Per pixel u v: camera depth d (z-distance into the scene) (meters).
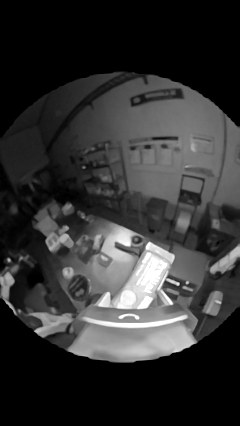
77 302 0.357
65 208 1.258
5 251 1.500
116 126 1.096
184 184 1.178
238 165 0.436
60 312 0.711
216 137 0.456
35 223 0.808
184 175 1.033
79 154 1.583
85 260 0.586
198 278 0.244
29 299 0.577
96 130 1.310
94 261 0.576
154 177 1.427
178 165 1.046
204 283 0.311
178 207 1.489
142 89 0.424
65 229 0.865
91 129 1.334
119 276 0.477
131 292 0.099
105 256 0.582
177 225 1.214
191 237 1.415
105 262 0.548
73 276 0.479
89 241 0.718
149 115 0.744
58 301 0.858
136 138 1.115
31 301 0.564
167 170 1.200
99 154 1.729
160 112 0.641
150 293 0.094
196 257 0.310
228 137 0.330
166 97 0.415
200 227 1.180
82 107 0.873
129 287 0.106
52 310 0.587
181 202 1.281
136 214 2.195
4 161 1.401
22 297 0.685
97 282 0.459
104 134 1.313
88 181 2.027
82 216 0.971
